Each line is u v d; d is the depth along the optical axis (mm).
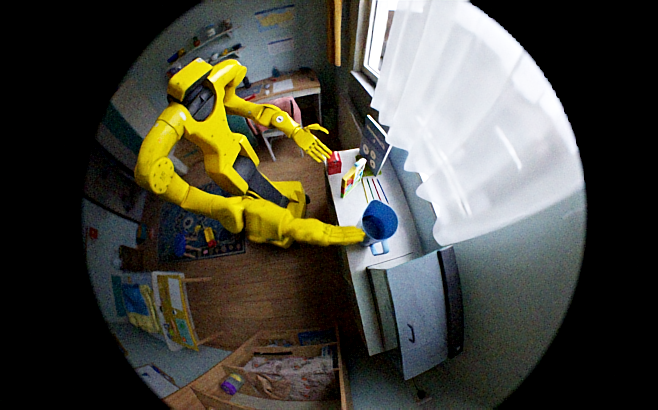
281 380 464
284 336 1073
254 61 1031
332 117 1693
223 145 425
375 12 327
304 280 1362
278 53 1036
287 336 1066
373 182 799
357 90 986
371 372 676
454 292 359
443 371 412
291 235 297
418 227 731
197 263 1352
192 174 1732
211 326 1126
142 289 604
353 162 842
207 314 1170
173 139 207
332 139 1858
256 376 473
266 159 1763
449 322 336
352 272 670
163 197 264
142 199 1619
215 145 384
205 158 431
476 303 338
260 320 1216
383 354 867
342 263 1387
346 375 582
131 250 978
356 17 424
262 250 1437
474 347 278
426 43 146
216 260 1381
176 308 725
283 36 826
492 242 294
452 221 326
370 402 384
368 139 698
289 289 1332
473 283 369
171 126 183
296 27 746
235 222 337
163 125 161
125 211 1462
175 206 1560
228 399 289
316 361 617
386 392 437
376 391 469
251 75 1205
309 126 571
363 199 775
